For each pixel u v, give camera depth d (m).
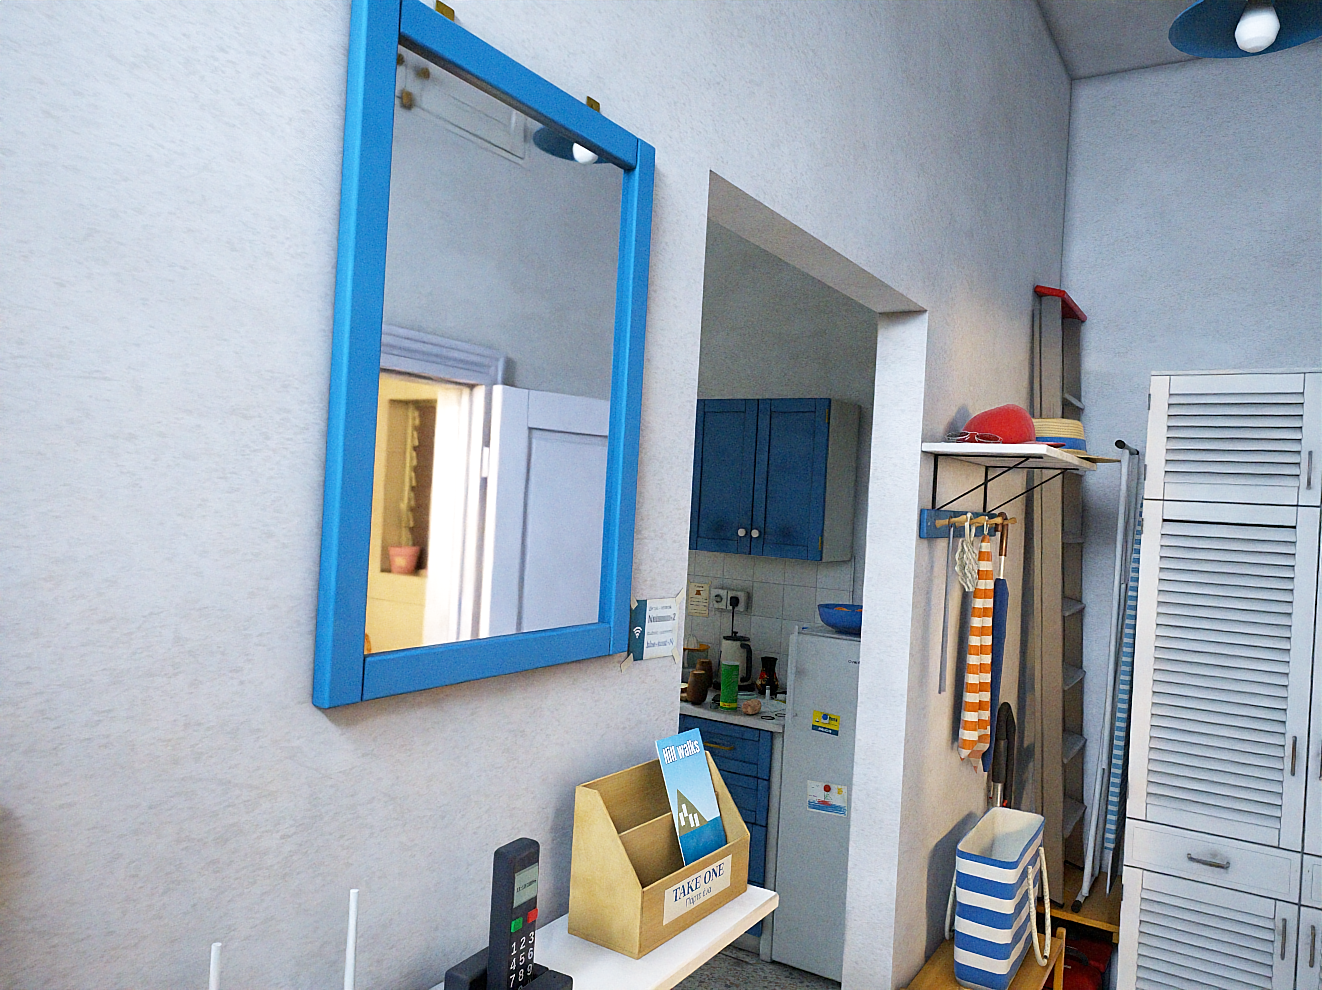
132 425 0.694
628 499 1.197
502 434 1.013
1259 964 2.746
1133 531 3.337
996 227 2.753
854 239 1.845
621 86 1.181
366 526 0.851
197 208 0.728
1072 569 3.492
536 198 1.041
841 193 1.781
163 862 0.729
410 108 0.886
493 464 1.003
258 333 0.776
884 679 2.282
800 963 3.384
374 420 0.853
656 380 1.278
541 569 1.078
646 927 1.064
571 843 1.167
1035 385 3.200
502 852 0.907
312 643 0.834
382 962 0.919
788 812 3.426
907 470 2.268
